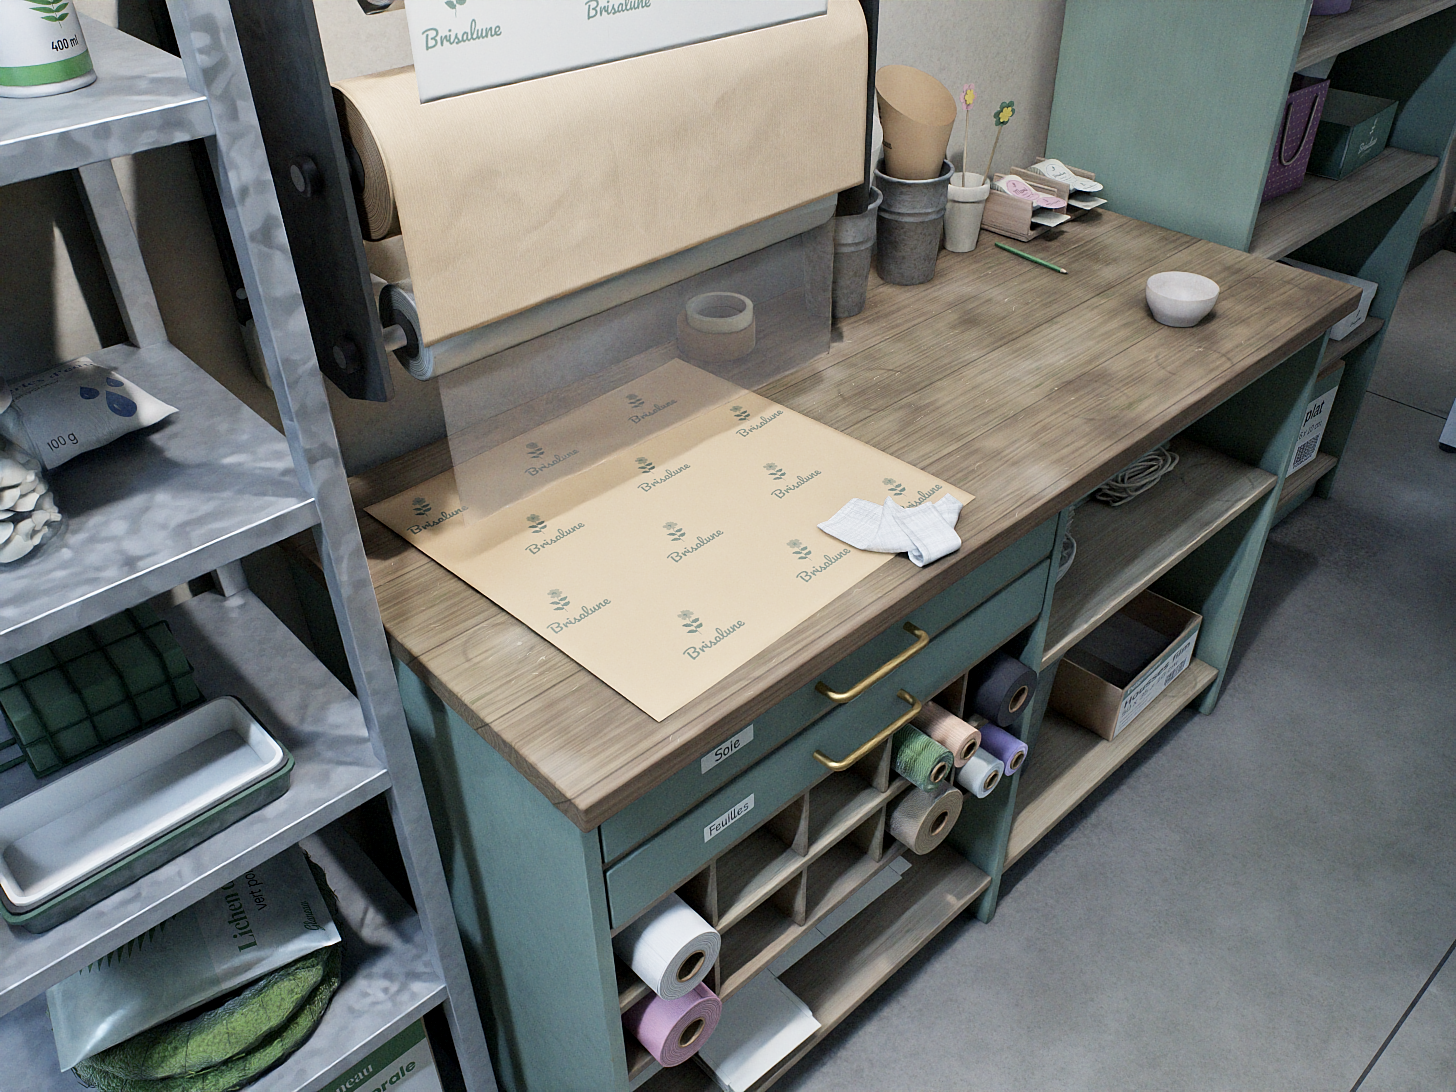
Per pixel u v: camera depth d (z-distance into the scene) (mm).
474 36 1011
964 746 1521
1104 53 2003
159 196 1200
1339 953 1926
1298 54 1834
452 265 1085
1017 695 1602
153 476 1014
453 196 1057
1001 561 1430
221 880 1091
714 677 1154
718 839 1257
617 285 1260
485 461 1470
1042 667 1675
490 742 1129
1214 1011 1849
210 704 1189
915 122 1694
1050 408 1548
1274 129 1851
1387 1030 1819
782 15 1235
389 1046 1446
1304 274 1860
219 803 1092
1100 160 2090
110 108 774
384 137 1002
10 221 1119
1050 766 2097
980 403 1562
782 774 1290
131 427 1051
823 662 1197
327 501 990
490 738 1124
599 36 1094
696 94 1196
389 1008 1366
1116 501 1968
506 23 1026
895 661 1282
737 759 1213
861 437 1500
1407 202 2519
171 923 1272
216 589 1406
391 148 1006
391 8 1001
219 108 798
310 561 1322
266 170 838
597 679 1155
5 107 780
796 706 1248
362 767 1177
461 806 1322
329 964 1337
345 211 1016
